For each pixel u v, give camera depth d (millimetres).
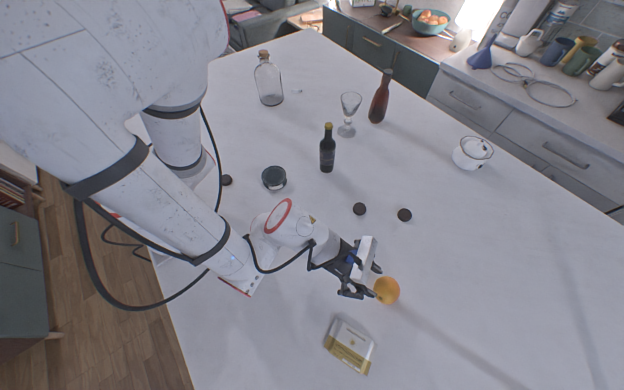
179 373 1187
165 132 376
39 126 177
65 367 1204
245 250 416
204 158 566
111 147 217
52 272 1466
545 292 593
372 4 1773
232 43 2494
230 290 601
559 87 992
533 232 681
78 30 172
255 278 451
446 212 719
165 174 272
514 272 620
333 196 754
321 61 1200
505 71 1071
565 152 935
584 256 642
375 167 818
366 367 507
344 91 1059
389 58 1573
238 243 398
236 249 391
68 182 216
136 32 199
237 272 411
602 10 1032
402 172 805
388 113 974
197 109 374
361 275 408
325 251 436
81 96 184
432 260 639
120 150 225
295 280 613
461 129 919
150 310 1345
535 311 570
